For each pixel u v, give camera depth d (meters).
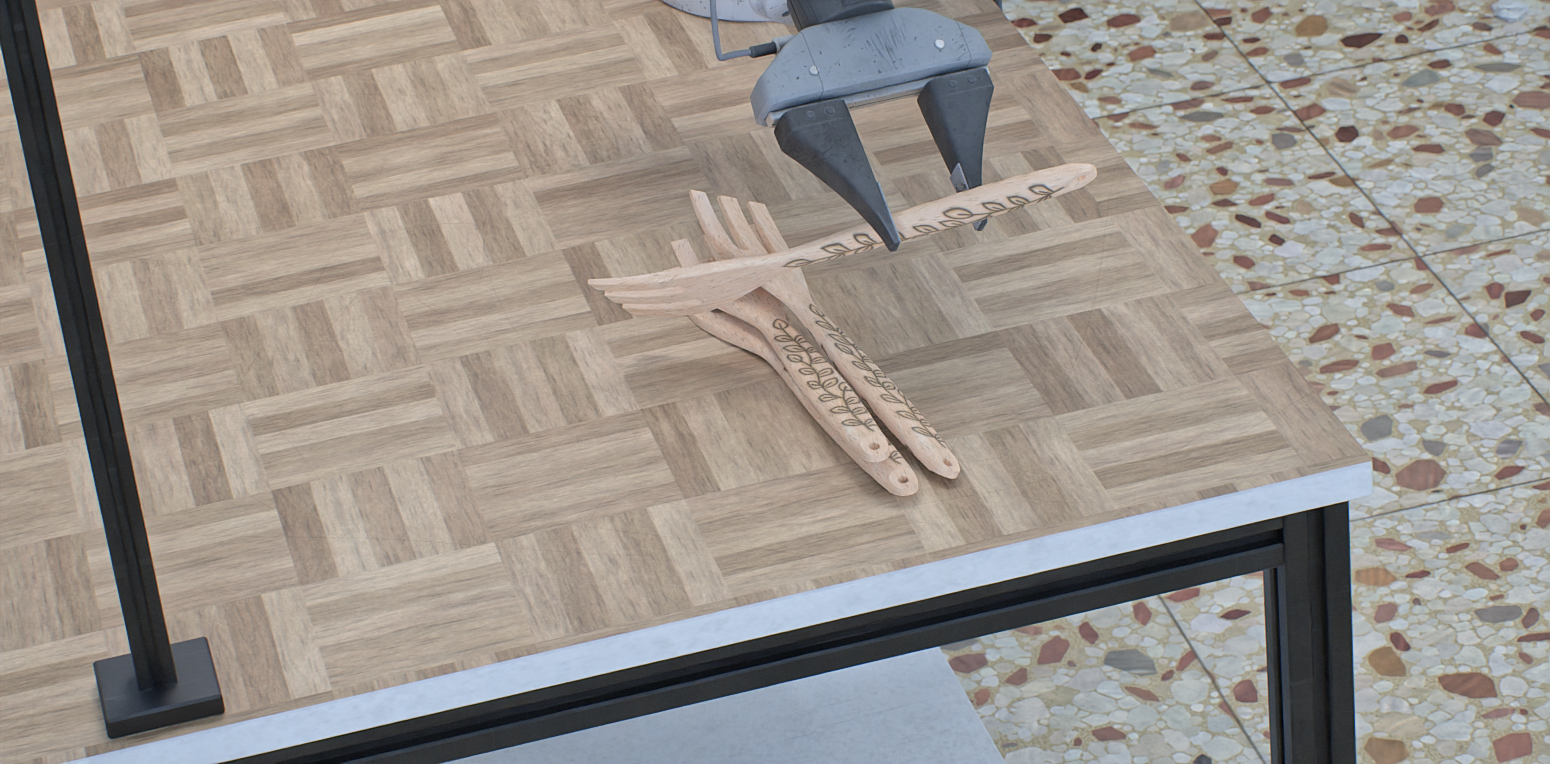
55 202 1.830
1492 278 3.907
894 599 2.019
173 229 2.442
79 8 2.768
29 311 2.363
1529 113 4.220
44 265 2.416
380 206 2.442
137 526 1.916
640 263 2.339
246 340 2.303
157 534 2.117
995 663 3.392
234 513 2.128
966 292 2.267
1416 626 3.378
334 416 2.212
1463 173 4.112
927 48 2.166
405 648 1.992
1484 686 3.289
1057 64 4.447
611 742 2.936
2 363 2.308
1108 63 4.436
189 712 1.949
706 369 2.217
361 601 2.036
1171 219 2.321
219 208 2.462
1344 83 4.330
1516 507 3.530
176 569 2.083
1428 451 3.629
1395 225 4.026
